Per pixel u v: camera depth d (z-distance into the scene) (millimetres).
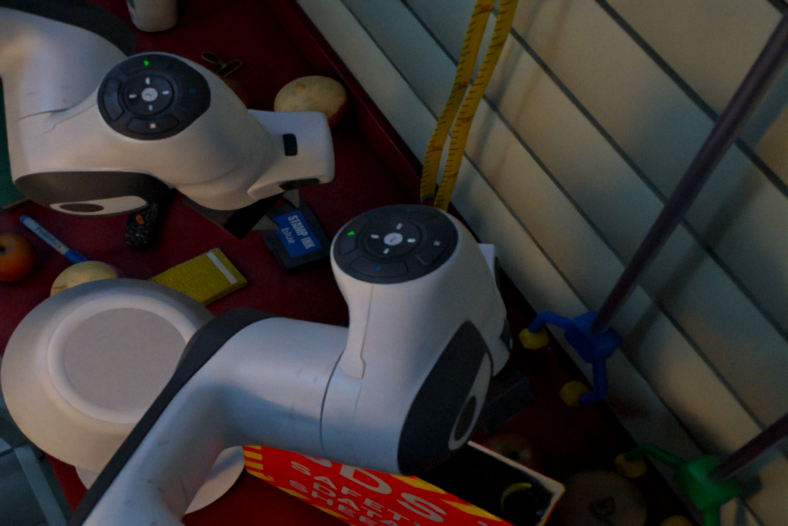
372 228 529
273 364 537
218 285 1098
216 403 541
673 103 632
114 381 686
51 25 649
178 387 540
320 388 521
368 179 1184
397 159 1145
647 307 779
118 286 711
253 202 752
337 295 1109
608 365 889
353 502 874
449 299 511
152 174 652
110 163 634
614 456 983
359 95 1171
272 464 907
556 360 1003
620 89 676
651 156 680
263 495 1000
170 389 540
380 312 505
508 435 965
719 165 619
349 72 1189
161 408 524
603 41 668
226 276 1103
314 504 981
